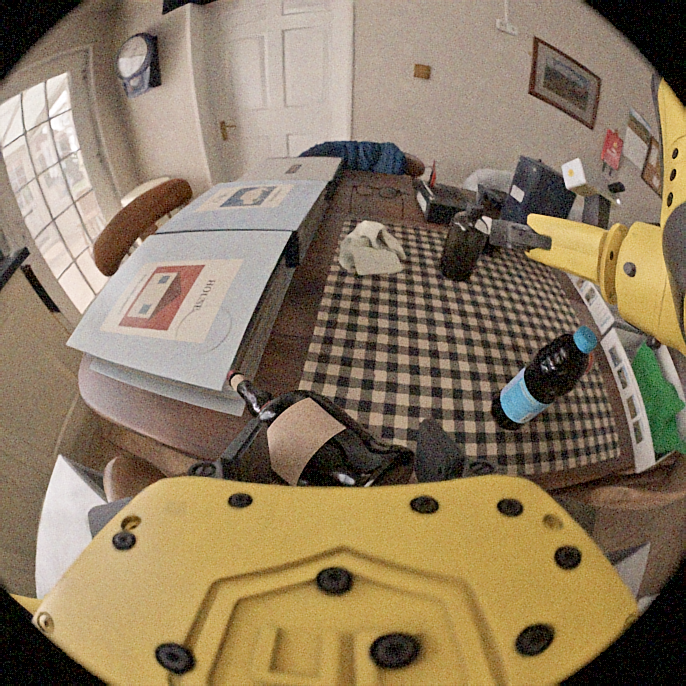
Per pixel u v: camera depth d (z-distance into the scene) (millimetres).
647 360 282
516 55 509
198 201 529
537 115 754
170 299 312
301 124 1265
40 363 575
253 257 361
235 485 50
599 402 278
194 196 1548
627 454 207
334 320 384
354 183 751
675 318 57
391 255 441
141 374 309
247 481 87
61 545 136
